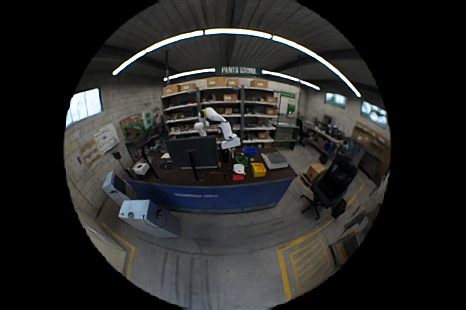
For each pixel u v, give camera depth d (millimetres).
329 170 1024
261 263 614
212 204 1106
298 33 608
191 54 2039
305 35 563
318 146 2774
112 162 1485
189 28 795
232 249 847
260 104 2404
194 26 758
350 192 986
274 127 2429
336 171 903
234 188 929
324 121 3912
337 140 1953
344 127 2490
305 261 417
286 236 884
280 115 2570
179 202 1090
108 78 788
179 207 1181
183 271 482
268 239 915
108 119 1267
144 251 543
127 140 2154
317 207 1124
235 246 885
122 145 1929
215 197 1011
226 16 571
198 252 784
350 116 1970
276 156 1055
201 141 735
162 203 1145
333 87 2495
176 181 875
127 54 624
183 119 2103
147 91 2834
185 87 1767
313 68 1884
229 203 1105
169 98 2139
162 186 900
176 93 1757
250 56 2402
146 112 2068
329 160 2262
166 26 518
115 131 1597
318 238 635
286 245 759
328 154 2187
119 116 1689
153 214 657
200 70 3023
